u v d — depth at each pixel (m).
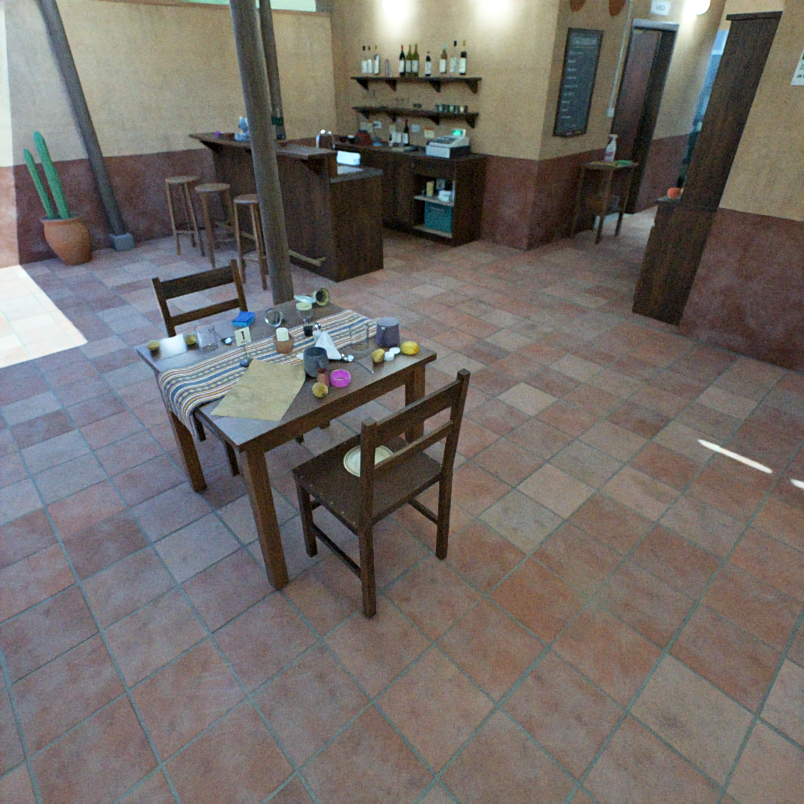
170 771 1.428
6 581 1.964
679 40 5.943
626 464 2.536
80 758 1.457
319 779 1.410
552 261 5.241
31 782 1.408
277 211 2.954
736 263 3.318
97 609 1.860
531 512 2.260
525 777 1.412
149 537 2.149
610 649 1.724
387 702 1.582
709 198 3.421
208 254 5.493
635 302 4.069
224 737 1.500
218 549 2.092
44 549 2.099
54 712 1.562
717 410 2.933
